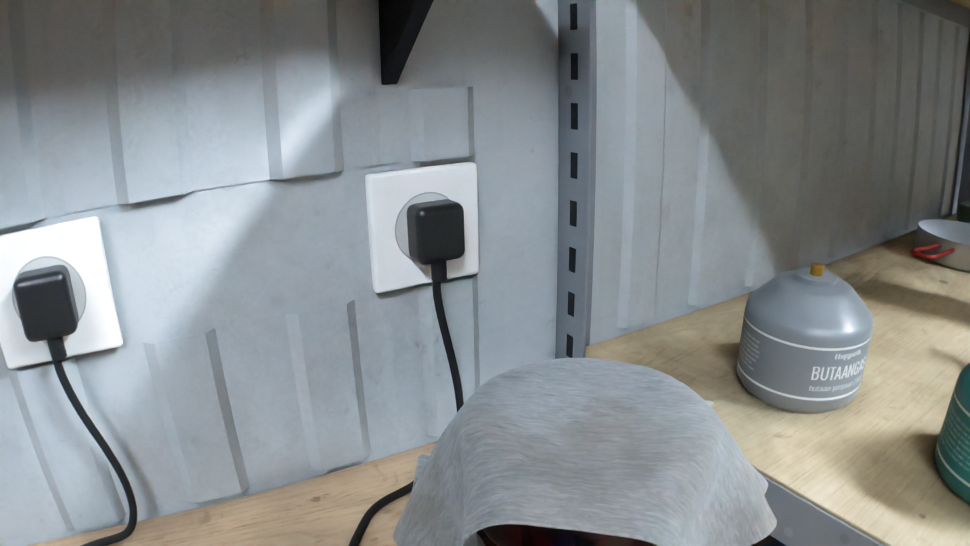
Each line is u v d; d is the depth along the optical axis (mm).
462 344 487
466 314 481
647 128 527
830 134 702
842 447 374
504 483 237
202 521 392
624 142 525
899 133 810
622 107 514
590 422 281
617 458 252
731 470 263
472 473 253
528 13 447
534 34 454
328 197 409
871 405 420
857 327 400
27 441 334
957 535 274
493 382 313
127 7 303
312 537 385
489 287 493
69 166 315
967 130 1000
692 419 272
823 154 702
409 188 424
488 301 496
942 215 1005
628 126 521
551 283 525
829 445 379
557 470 243
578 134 463
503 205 481
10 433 327
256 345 408
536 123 476
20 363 314
